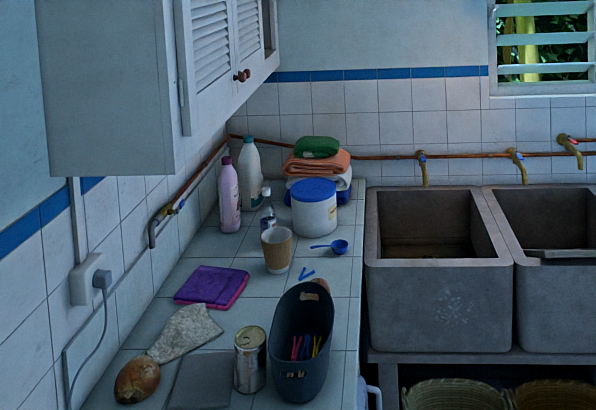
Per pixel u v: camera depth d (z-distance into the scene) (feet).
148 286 4.756
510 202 7.077
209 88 4.005
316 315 4.310
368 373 7.393
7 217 3.105
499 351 5.416
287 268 5.198
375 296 5.439
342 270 5.147
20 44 3.283
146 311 4.662
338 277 5.035
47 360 3.377
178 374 3.888
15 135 3.203
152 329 4.422
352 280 4.976
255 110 7.393
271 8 7.003
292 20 7.279
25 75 3.317
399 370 7.420
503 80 21.310
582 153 7.026
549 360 5.347
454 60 7.166
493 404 6.338
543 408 6.442
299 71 7.308
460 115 7.196
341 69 7.285
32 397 3.222
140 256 4.659
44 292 3.377
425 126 7.242
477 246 6.600
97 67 3.432
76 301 3.641
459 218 7.135
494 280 5.328
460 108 7.188
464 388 6.526
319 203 5.760
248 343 3.734
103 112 3.453
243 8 5.184
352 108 7.294
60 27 3.428
